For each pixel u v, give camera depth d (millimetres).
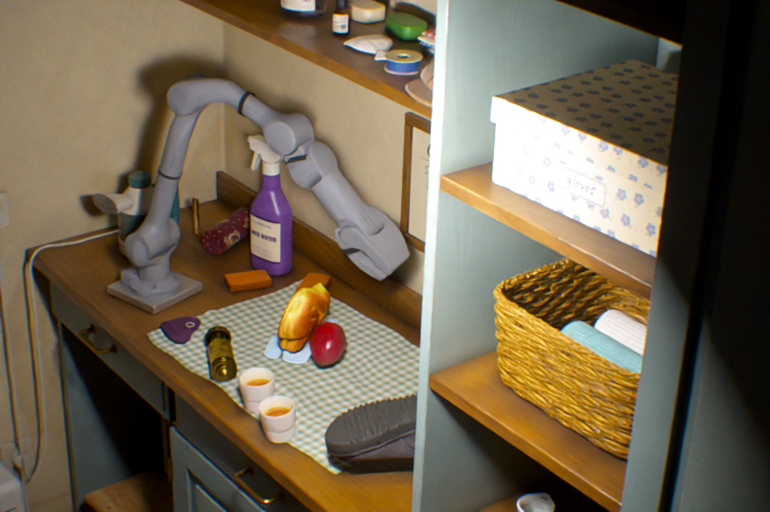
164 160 2755
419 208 2759
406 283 2876
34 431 3319
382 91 2288
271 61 3083
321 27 2550
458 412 2164
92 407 3351
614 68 2005
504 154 1898
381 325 2833
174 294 2889
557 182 1833
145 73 3139
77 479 3404
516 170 1888
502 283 2035
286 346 2669
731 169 1498
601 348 2041
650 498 1719
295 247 3130
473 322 2106
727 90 1475
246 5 2666
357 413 2373
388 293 2878
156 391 2797
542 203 1866
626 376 1822
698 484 1649
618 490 1835
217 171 3341
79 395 3313
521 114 1844
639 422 1702
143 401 3441
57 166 3089
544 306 2110
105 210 2982
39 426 3322
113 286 2911
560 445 1928
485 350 2147
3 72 2920
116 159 3178
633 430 1715
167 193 2791
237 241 3139
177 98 2657
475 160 1979
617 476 1864
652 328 1644
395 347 2756
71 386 3289
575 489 2347
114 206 2955
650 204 1718
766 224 1470
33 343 3225
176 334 2725
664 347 1636
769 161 1445
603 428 1898
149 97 3169
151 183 3262
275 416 2455
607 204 1775
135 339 2752
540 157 1846
